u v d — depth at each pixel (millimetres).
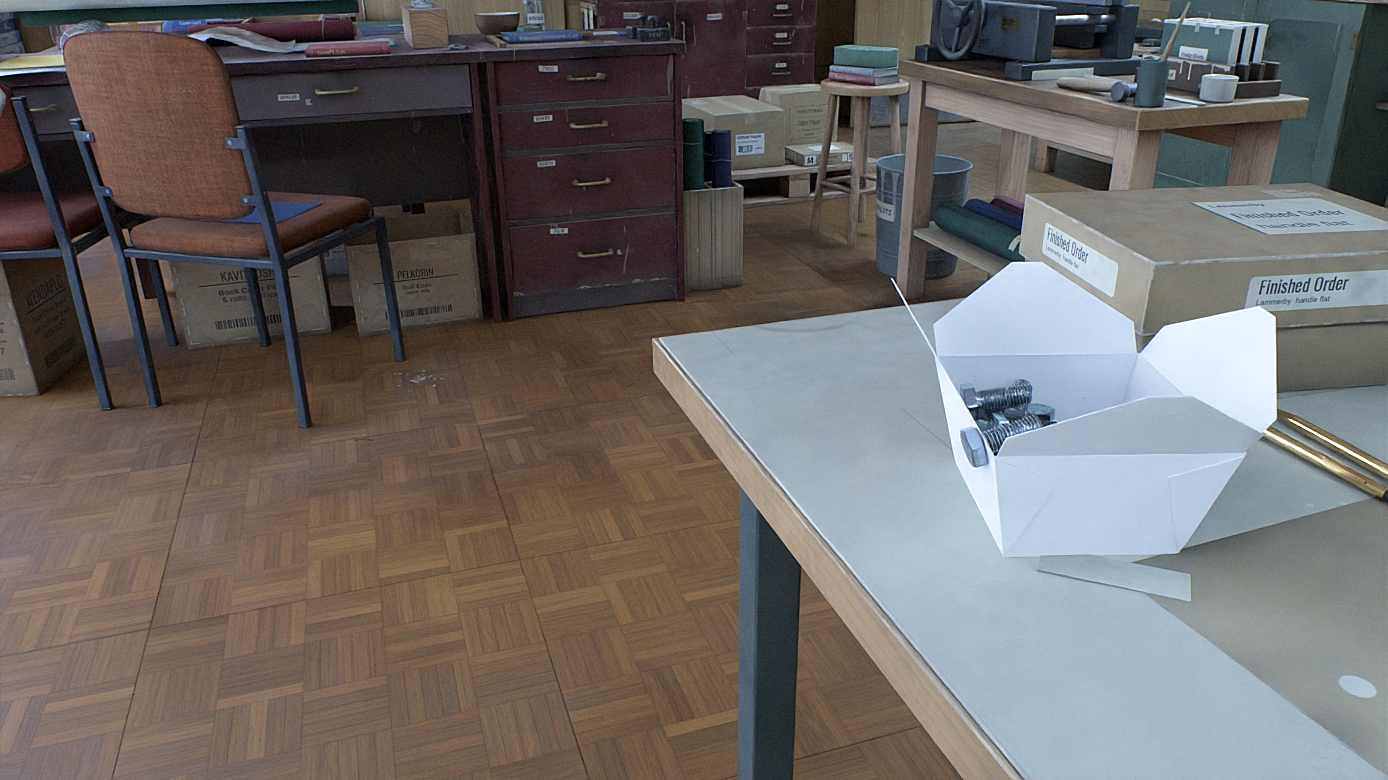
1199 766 380
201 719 1485
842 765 1393
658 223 3064
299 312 2903
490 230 2891
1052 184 4617
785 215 4142
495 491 2096
